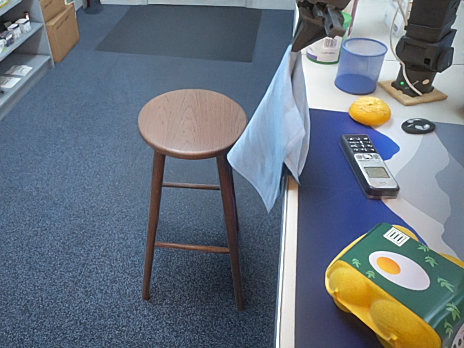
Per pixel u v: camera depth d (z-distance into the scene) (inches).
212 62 114.99
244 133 31.43
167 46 126.16
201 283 61.09
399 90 34.17
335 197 26.11
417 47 30.85
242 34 127.28
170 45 126.49
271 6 140.33
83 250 68.08
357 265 19.33
